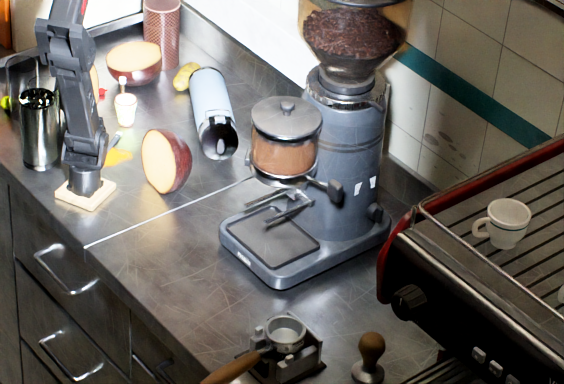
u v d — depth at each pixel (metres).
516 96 2.362
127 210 2.633
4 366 3.236
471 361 1.862
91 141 2.560
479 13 2.364
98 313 2.668
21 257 2.897
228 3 2.889
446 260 1.881
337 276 2.519
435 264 1.876
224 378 2.224
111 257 2.519
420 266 1.889
